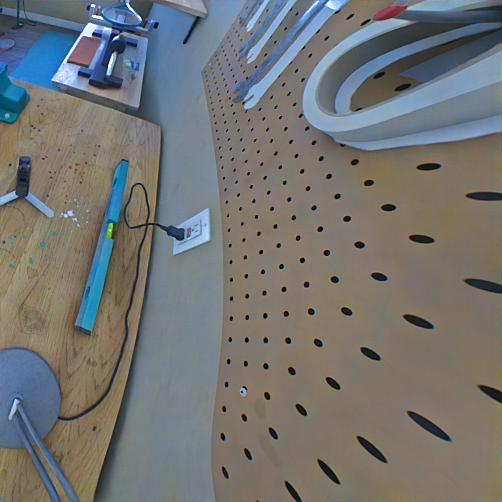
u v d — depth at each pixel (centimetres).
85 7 292.4
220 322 26.2
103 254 46.8
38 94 85.0
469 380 9.2
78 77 124.1
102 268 45.1
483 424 9.0
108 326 43.0
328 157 17.4
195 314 31.7
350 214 14.0
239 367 18.3
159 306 42.3
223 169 35.8
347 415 10.9
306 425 11.9
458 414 9.2
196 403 22.7
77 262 50.5
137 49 149.6
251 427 14.4
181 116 68.1
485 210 9.9
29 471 28.3
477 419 9.0
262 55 32.6
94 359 39.5
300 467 11.7
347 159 15.5
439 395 9.5
